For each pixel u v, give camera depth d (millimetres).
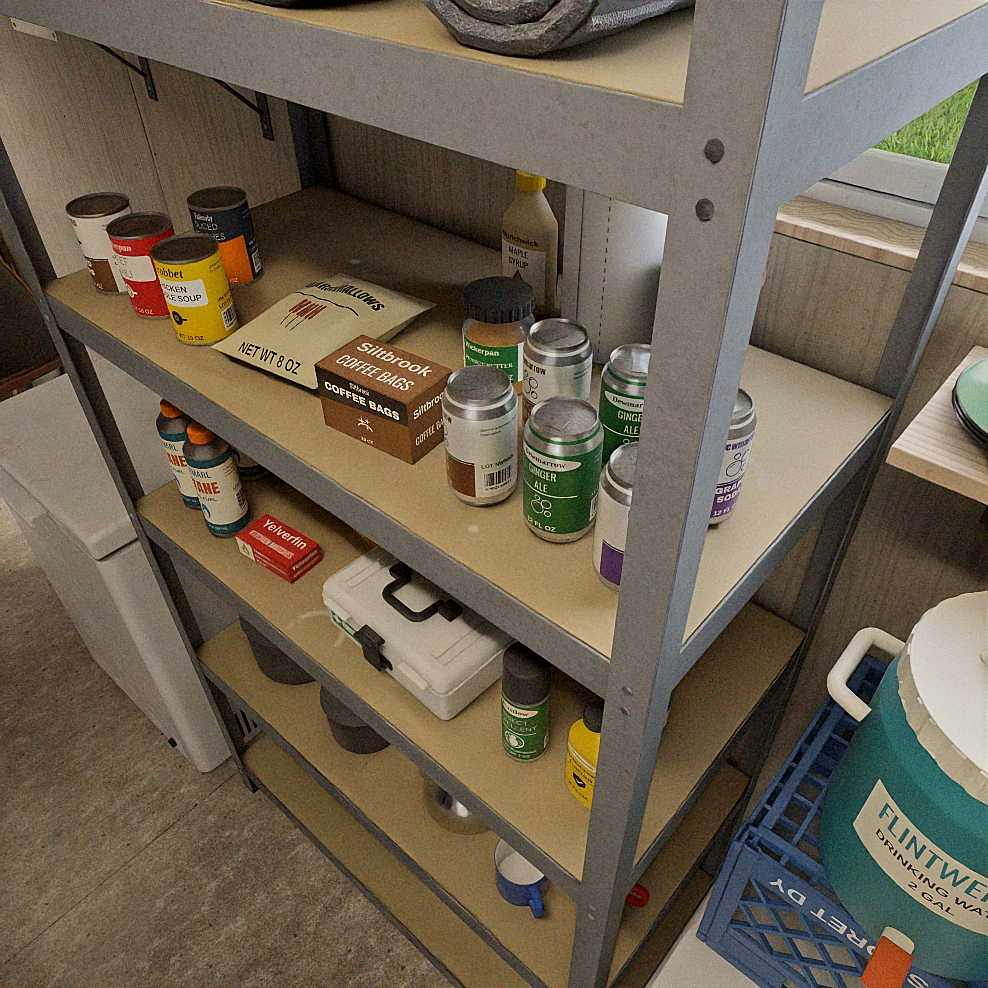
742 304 401
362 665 1107
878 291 849
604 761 696
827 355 925
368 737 1409
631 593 550
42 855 1842
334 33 473
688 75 341
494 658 1036
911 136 5416
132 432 1645
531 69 400
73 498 1494
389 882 1672
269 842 1859
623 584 551
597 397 885
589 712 861
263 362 897
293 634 1149
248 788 1955
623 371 706
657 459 469
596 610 657
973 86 6328
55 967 1666
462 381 695
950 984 747
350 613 1078
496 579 684
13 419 1683
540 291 997
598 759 702
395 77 458
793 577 1131
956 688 622
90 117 1839
